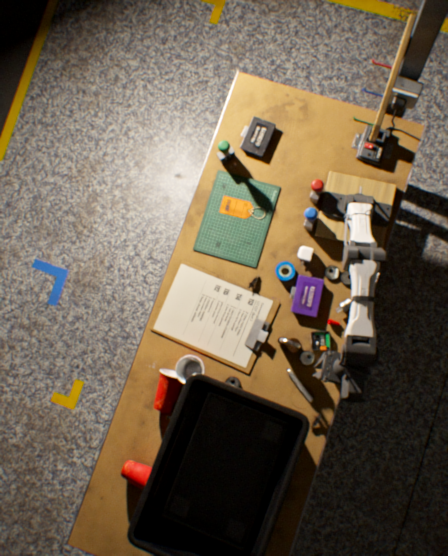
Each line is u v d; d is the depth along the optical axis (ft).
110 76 9.662
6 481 8.795
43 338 9.083
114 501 6.207
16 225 9.393
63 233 9.314
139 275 9.121
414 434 8.468
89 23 9.835
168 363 6.384
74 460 8.768
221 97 9.463
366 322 4.912
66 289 9.173
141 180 9.352
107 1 9.871
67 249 9.270
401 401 8.550
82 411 8.869
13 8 9.962
